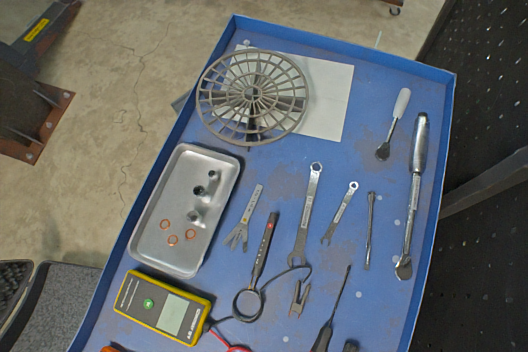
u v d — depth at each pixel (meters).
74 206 1.466
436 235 0.695
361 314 0.530
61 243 1.398
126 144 1.583
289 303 0.540
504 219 0.444
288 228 0.587
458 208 0.608
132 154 1.562
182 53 1.792
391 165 0.630
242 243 0.576
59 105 1.670
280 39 0.755
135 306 0.510
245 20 0.736
